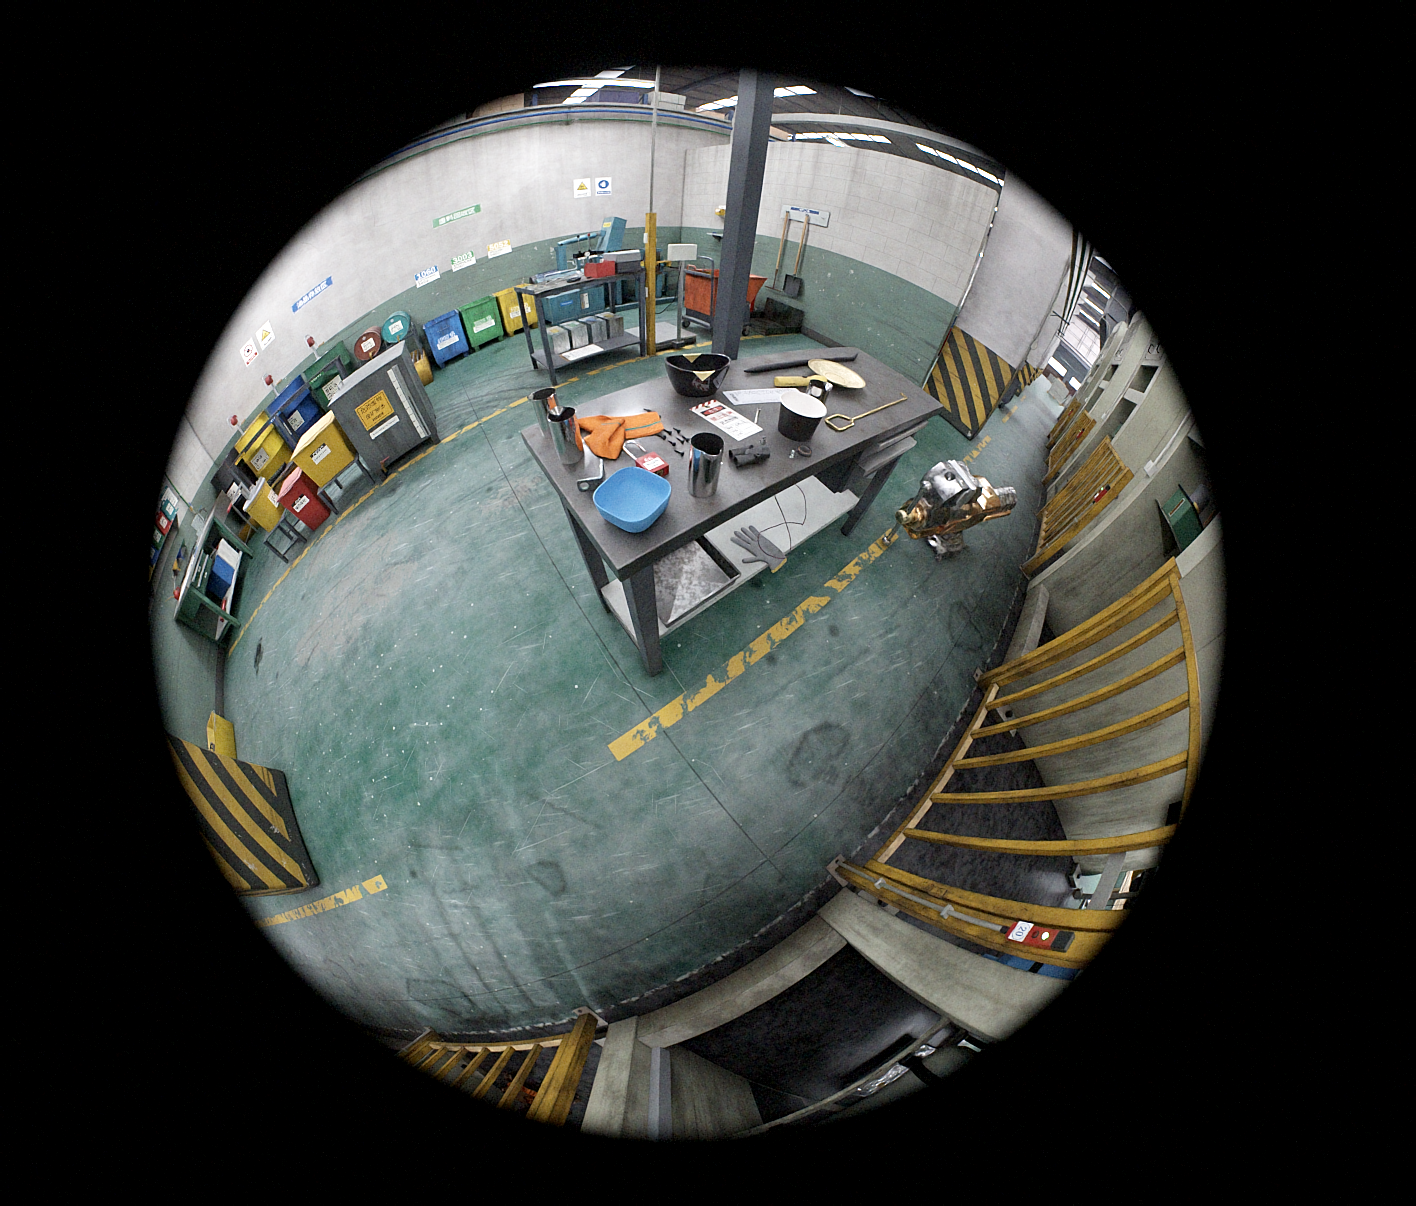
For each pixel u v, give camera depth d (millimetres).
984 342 1553
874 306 2126
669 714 1183
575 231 2277
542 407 514
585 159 1247
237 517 1268
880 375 861
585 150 1100
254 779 470
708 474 476
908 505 1359
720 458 459
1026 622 1323
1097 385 1431
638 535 483
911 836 799
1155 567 490
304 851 560
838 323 2594
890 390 809
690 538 519
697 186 2036
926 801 893
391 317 1577
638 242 2839
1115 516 726
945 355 1996
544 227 2014
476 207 1251
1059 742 490
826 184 1220
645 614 733
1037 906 181
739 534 1259
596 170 1479
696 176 1876
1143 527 527
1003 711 1144
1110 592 886
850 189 1130
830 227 1688
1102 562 901
